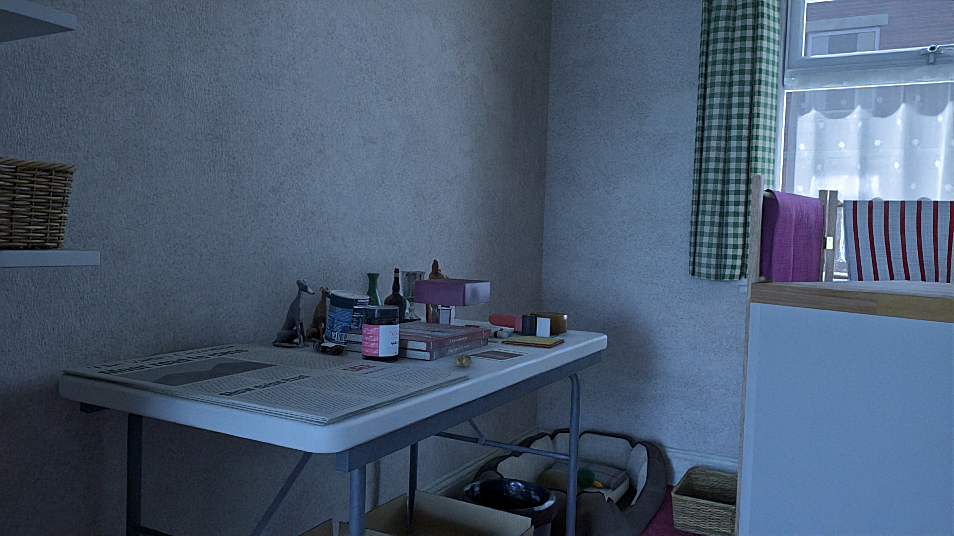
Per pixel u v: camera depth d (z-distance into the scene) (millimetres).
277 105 1710
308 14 1789
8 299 1186
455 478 2545
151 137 1410
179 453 1508
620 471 2744
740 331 2824
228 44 1569
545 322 1840
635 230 3012
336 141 1909
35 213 959
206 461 1573
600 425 3100
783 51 2845
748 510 1383
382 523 1720
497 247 2801
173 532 1504
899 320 1164
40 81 1215
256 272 1676
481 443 2048
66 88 1255
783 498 1325
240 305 1638
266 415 999
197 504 1557
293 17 1743
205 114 1524
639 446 2832
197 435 1547
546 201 3196
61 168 977
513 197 2908
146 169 1404
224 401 1051
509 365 1454
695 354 2907
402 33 2155
